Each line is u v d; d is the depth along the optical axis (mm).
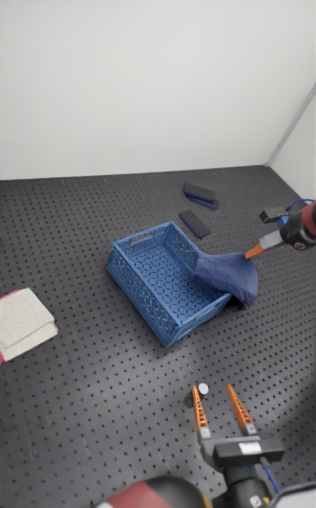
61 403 792
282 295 1258
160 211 1377
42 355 853
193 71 1253
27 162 1217
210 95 1374
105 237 1187
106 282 1058
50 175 1304
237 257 1064
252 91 1466
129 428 800
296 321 1191
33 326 871
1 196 1170
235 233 1428
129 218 1292
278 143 1844
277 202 1698
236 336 1070
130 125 1301
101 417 798
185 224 1369
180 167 1616
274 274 1324
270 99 1556
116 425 796
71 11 926
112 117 1238
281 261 1392
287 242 894
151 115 1312
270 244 903
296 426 928
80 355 881
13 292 926
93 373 860
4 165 1184
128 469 743
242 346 1052
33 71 998
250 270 1053
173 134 1438
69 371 846
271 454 581
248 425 684
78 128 1208
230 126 1566
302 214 826
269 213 890
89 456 738
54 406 784
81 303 983
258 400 947
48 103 1091
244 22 1197
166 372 920
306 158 1740
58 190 1277
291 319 1190
